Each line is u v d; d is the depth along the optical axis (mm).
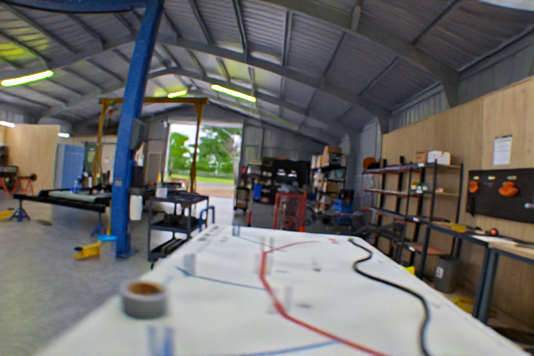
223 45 6386
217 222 7479
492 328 2197
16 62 6346
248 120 14926
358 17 3207
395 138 5464
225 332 533
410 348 474
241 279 863
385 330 560
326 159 10092
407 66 4138
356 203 8963
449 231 2439
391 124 6368
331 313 660
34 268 2570
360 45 4217
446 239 3303
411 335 527
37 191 8368
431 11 2681
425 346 452
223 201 13458
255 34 5270
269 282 860
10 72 6511
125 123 3616
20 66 6508
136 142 3656
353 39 4116
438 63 3357
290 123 12124
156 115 15229
